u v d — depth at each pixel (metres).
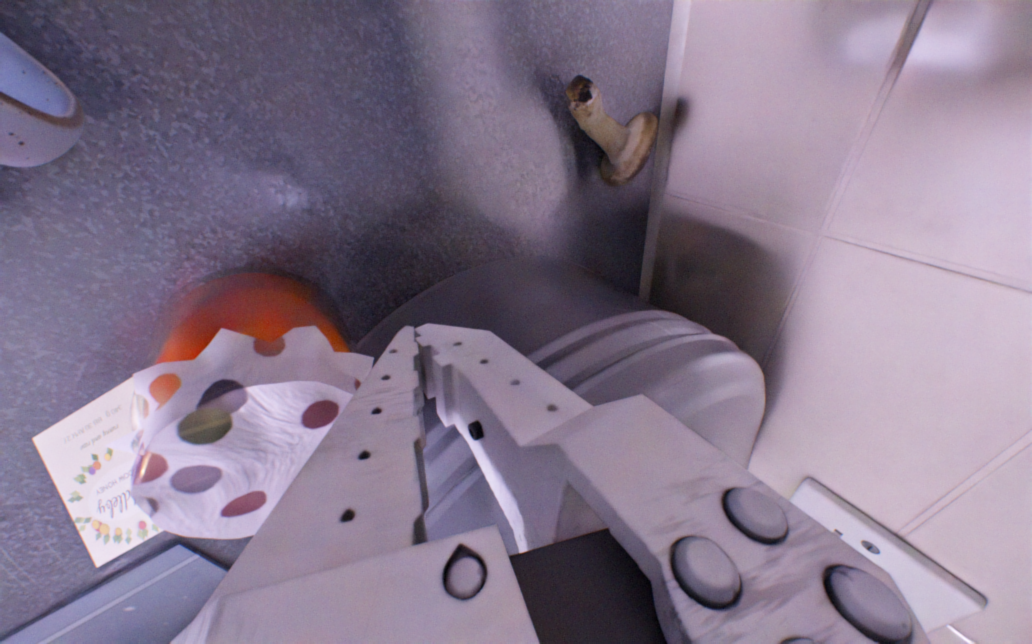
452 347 0.083
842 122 0.159
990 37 0.120
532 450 0.053
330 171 0.142
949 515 0.189
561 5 0.160
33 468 0.136
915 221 0.153
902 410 0.186
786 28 0.162
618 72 0.192
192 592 0.199
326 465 0.054
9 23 0.090
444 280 0.192
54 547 0.153
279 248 0.145
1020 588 0.177
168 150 0.116
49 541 0.151
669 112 0.221
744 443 0.172
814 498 0.242
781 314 0.218
